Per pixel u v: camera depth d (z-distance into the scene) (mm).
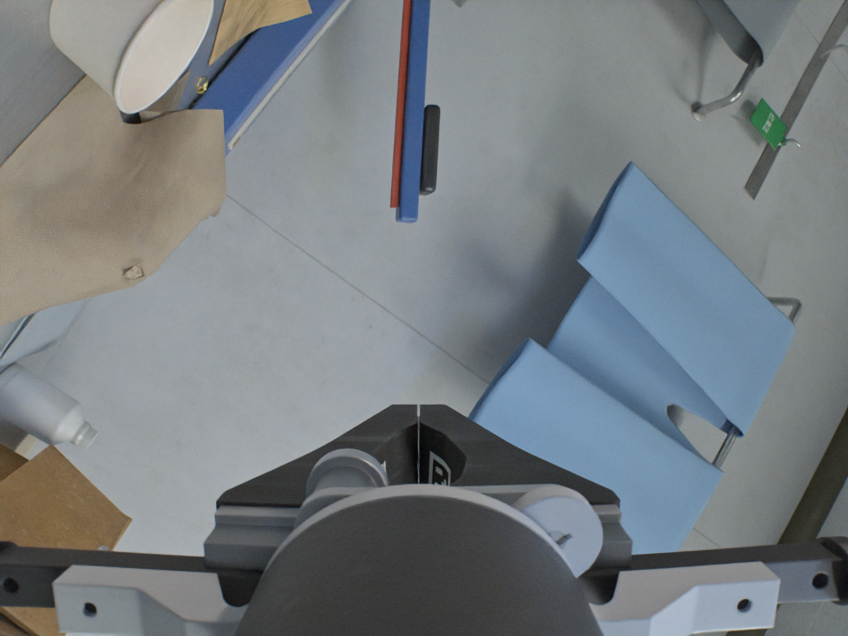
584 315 927
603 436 884
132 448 818
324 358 901
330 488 91
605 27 1022
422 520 71
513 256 990
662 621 85
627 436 896
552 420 859
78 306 688
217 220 838
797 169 1201
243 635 60
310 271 886
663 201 896
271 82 627
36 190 376
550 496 84
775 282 1195
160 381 826
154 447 828
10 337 533
